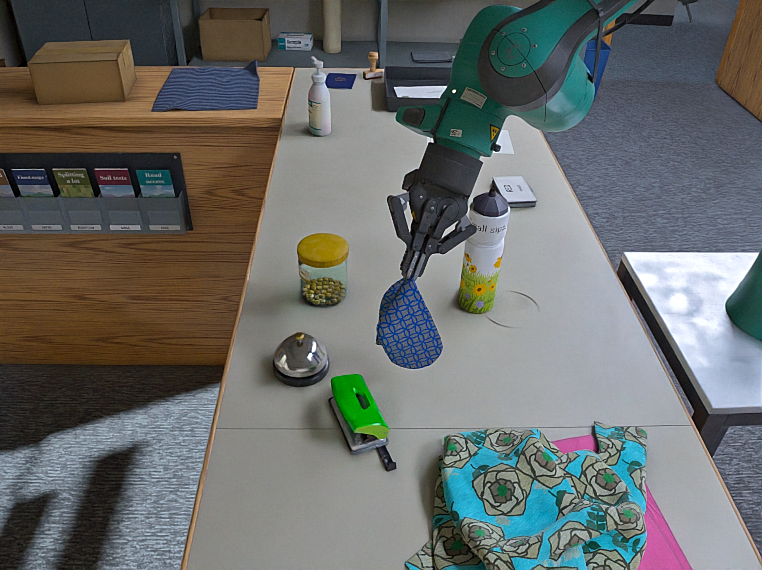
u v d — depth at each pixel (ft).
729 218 10.663
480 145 2.588
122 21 13.459
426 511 2.600
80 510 6.023
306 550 2.449
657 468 2.791
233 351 3.307
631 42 18.428
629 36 18.909
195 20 14.361
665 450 2.870
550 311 3.633
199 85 6.206
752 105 14.316
